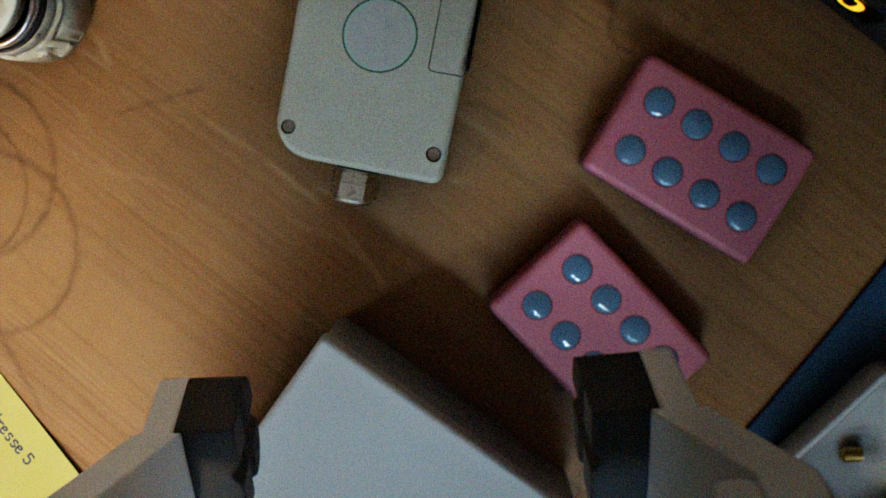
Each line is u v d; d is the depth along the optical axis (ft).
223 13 1.217
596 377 0.465
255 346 1.243
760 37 1.029
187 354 1.272
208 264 1.253
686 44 1.055
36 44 1.188
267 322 1.236
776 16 1.021
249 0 1.205
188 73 1.238
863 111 1.000
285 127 1.125
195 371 1.271
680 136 1.017
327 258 1.205
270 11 1.198
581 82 1.095
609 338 1.059
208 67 1.229
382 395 1.023
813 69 1.014
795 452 0.999
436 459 1.011
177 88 1.244
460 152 1.144
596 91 1.090
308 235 1.210
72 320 1.318
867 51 0.993
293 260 1.218
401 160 1.083
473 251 1.150
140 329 1.289
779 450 0.386
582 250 1.060
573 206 1.110
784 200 0.989
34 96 1.305
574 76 1.096
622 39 1.076
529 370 1.142
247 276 1.238
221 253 1.246
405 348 1.185
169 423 0.506
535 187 1.121
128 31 1.257
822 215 1.024
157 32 1.245
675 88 1.014
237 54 1.216
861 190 1.008
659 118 1.022
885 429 1.005
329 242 1.202
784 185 0.987
